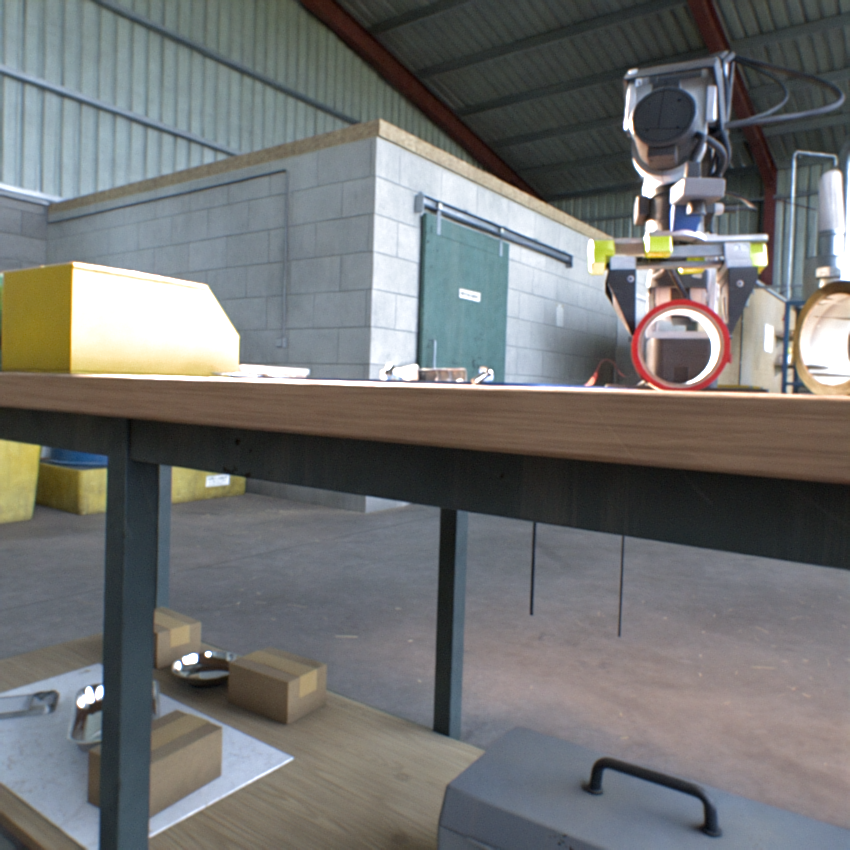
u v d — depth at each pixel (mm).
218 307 959
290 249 5164
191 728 1108
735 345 6741
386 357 4849
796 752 1702
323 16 10503
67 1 7677
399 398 467
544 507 465
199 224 5799
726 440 346
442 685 1291
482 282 5703
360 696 1931
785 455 331
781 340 8643
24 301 850
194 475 4966
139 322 862
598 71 11639
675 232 655
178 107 8823
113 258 6563
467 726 1779
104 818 774
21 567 3116
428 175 5153
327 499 4945
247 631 2408
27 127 7398
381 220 4747
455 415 441
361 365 4757
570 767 867
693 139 625
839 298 645
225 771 1136
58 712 1317
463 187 5528
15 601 2645
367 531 4141
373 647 2298
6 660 1556
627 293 656
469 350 5588
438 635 1297
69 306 794
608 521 439
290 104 10304
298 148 5114
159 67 8629
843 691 2071
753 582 3274
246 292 5453
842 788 1550
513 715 1848
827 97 11452
